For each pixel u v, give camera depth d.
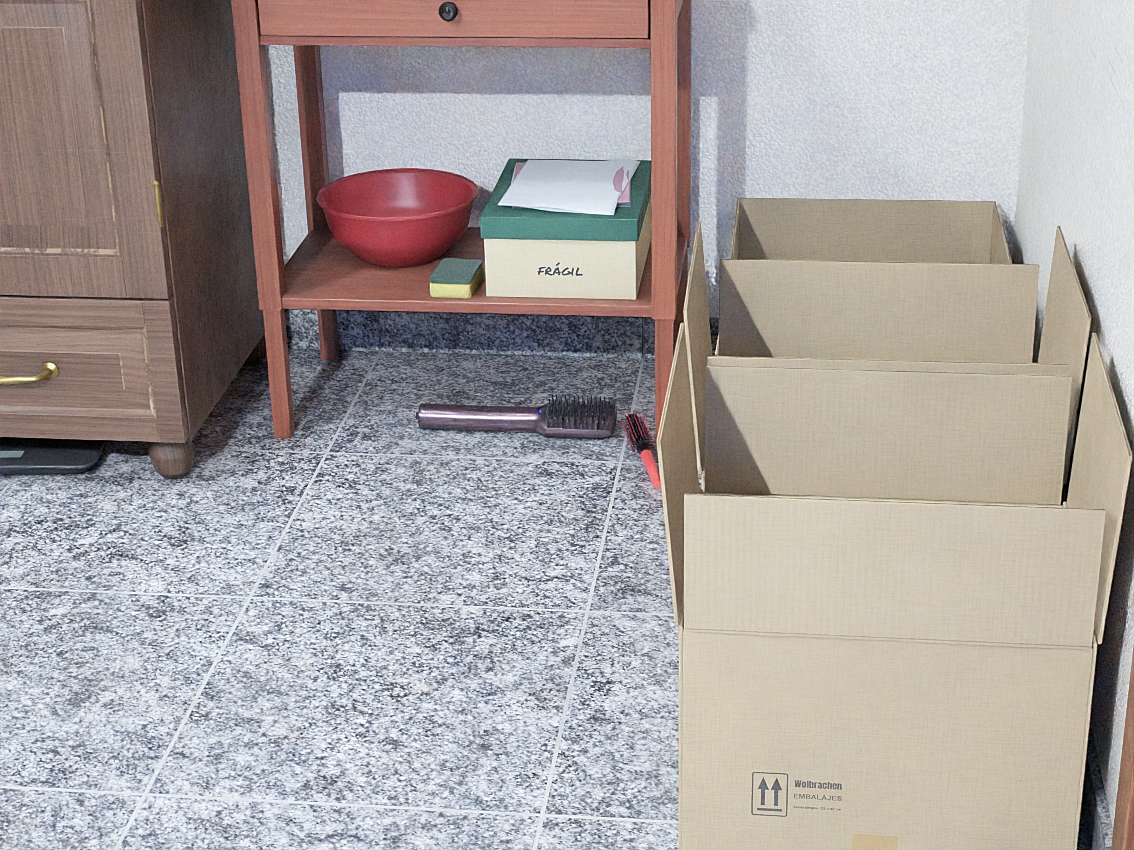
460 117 3.360
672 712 2.465
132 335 2.945
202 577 2.804
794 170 3.330
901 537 1.990
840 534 1.997
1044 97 2.945
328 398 3.360
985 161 3.286
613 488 3.030
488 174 3.396
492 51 3.306
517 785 2.331
